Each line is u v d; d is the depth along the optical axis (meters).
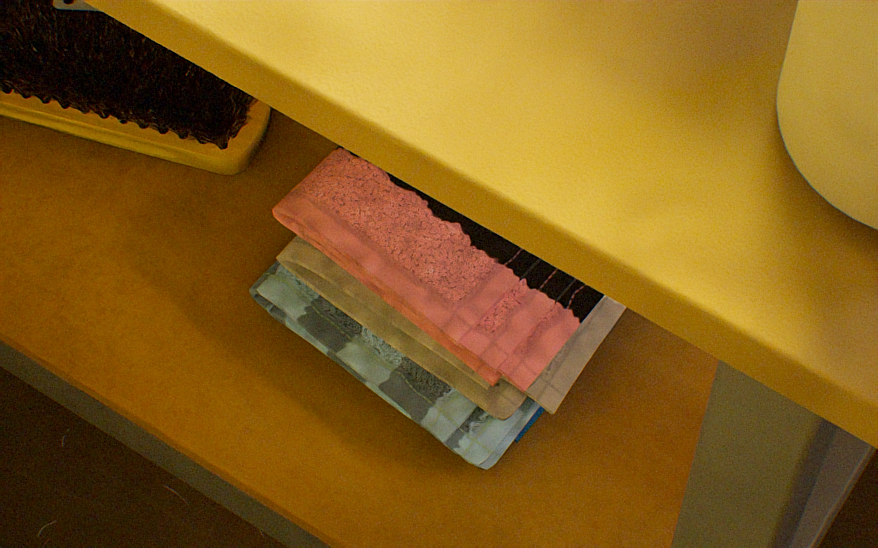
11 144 1.000
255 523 0.960
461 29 0.513
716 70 0.507
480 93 0.505
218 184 0.989
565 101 0.503
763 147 0.497
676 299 0.481
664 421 0.932
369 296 0.916
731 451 0.600
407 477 0.921
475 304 0.896
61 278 0.967
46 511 1.249
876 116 0.446
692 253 0.484
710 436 0.601
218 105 0.968
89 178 0.991
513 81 0.506
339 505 0.915
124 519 1.246
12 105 0.994
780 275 0.482
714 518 0.645
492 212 0.499
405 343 0.917
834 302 0.478
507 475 0.921
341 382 0.942
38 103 0.994
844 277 0.481
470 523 0.911
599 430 0.931
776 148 0.497
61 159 0.996
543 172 0.494
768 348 0.474
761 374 0.485
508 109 0.503
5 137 1.002
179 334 0.954
